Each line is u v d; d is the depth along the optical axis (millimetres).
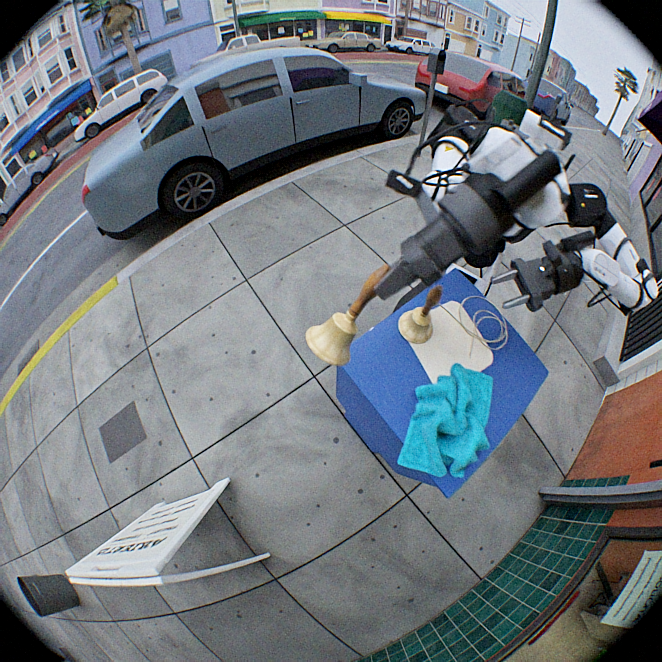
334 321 383
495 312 596
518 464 1251
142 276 1939
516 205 212
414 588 967
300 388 1524
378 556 1086
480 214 248
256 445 1380
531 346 1592
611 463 804
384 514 1201
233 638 764
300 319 1716
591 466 975
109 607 658
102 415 1414
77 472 1193
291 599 959
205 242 2060
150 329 1710
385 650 712
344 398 839
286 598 961
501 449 1308
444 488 431
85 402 1447
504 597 656
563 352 1557
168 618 766
